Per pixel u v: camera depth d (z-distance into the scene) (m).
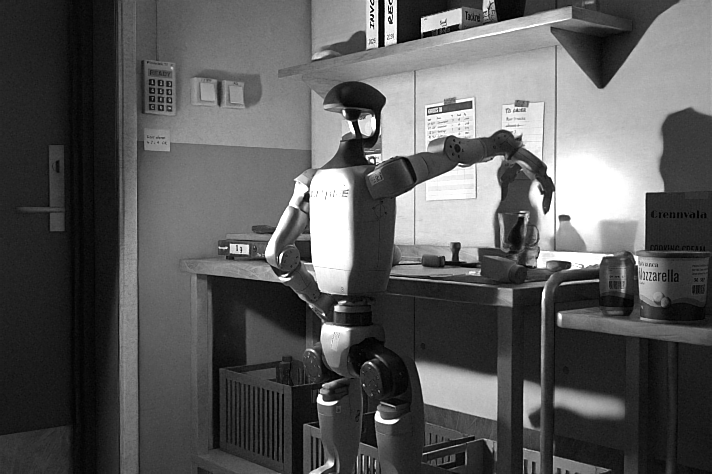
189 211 2.966
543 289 1.863
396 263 2.478
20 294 2.839
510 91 2.523
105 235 2.868
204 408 2.883
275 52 3.168
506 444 1.857
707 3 2.062
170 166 2.918
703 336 1.510
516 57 2.504
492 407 2.597
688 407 2.117
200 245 2.995
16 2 2.810
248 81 3.100
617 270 1.738
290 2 3.204
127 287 2.814
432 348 2.786
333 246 2.010
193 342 2.875
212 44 3.007
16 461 2.842
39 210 2.801
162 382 2.918
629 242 2.233
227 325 3.069
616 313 1.744
